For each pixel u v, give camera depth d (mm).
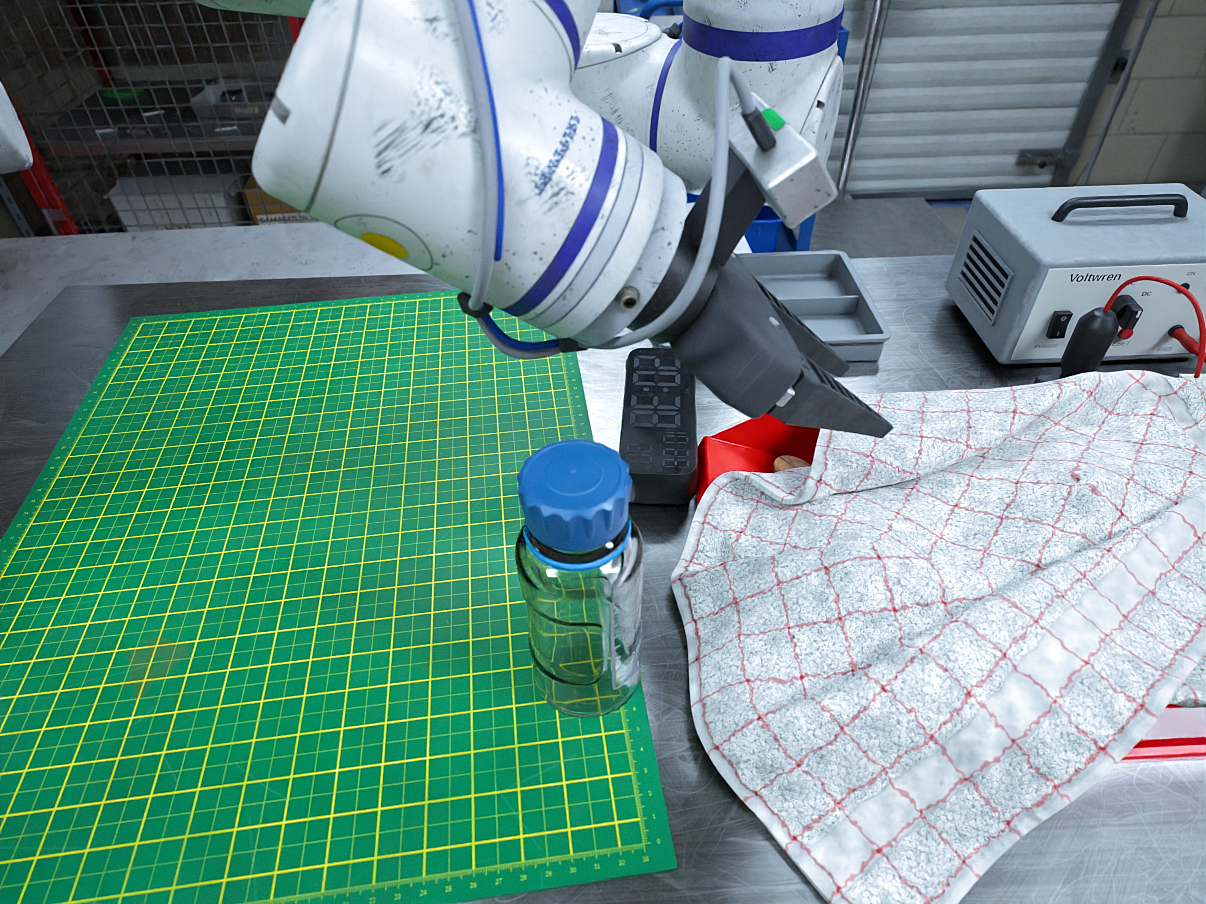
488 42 294
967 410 548
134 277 1033
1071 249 629
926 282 816
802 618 452
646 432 586
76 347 756
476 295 333
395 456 625
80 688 473
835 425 415
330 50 266
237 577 535
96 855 401
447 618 507
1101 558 457
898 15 2564
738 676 441
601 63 805
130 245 1102
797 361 363
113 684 475
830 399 392
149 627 506
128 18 2548
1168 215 670
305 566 542
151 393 694
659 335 387
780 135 340
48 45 2351
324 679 475
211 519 577
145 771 434
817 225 2683
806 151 320
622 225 325
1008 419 537
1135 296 643
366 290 827
